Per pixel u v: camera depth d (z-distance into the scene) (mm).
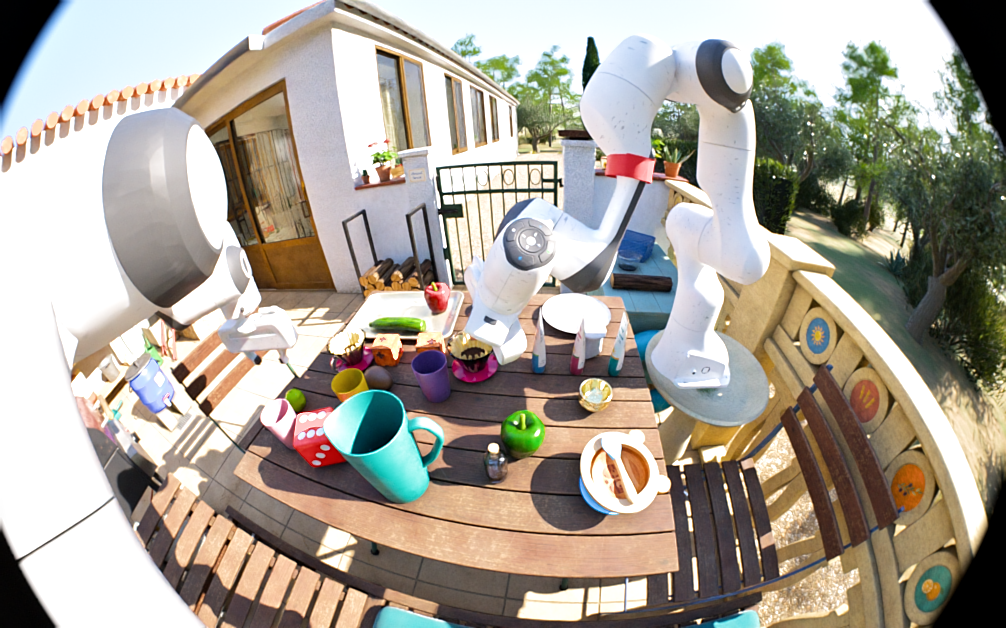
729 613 390
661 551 341
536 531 409
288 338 505
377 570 847
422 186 2005
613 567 338
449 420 612
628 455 473
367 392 432
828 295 475
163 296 81
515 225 361
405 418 394
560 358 744
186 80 1676
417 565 878
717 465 668
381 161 1946
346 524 415
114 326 63
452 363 757
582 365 674
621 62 290
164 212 64
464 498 466
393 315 958
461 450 550
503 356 525
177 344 2190
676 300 596
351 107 1829
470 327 465
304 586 499
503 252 358
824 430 387
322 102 1690
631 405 600
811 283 535
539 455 530
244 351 510
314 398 670
